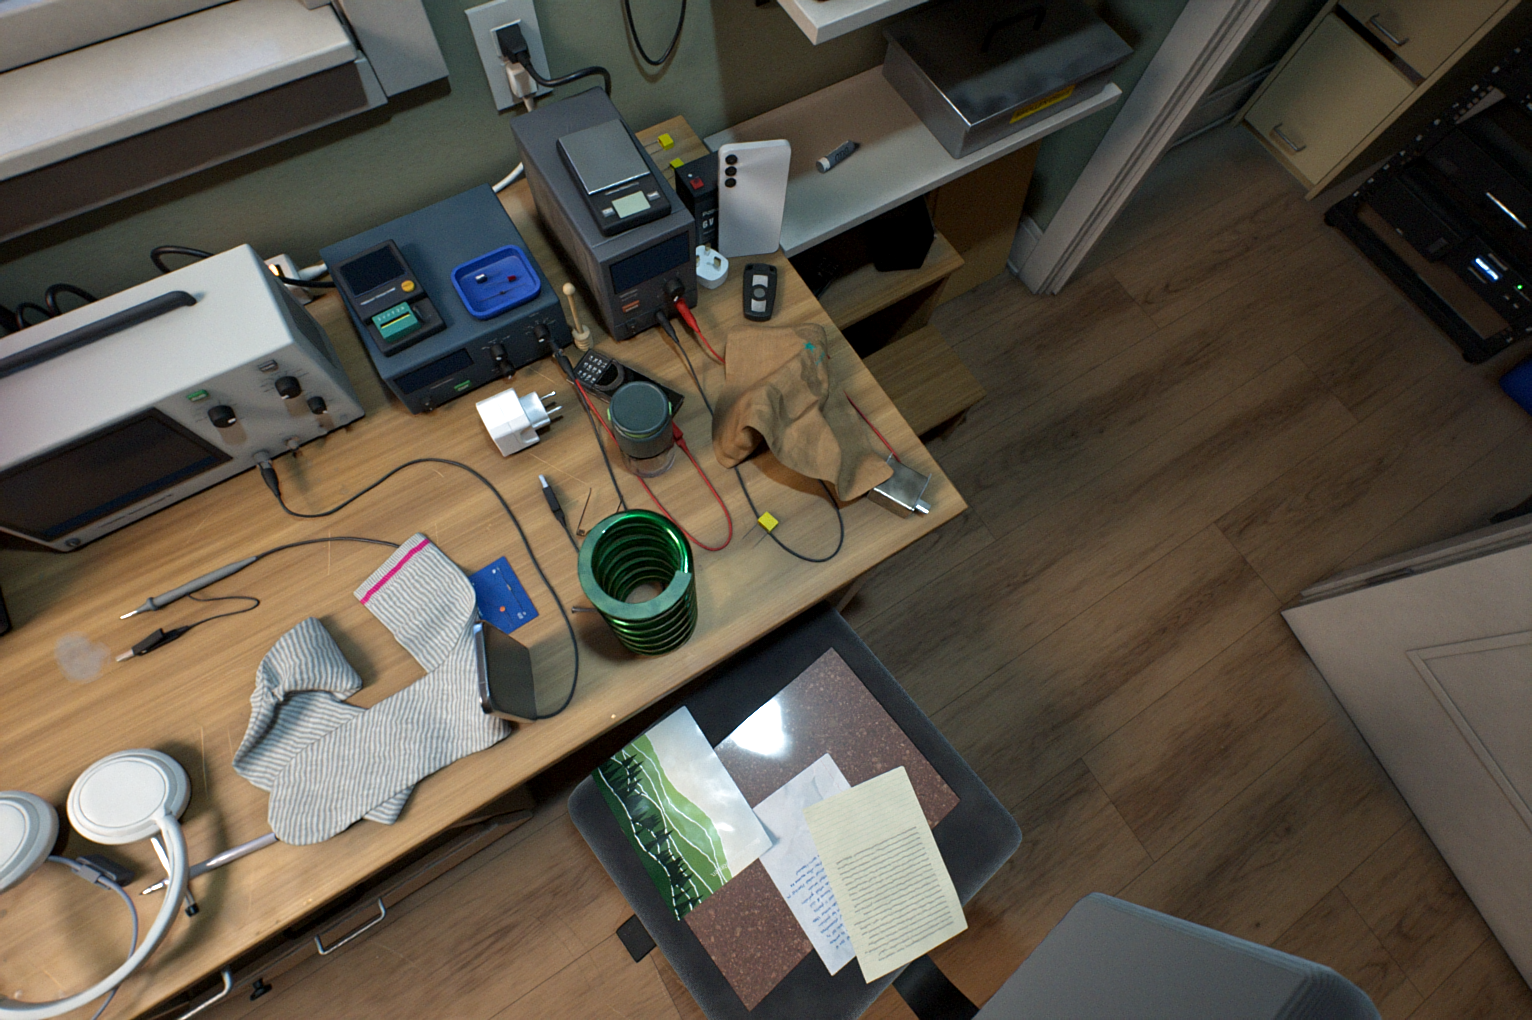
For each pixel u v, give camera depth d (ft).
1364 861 4.634
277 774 2.177
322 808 2.121
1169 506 5.409
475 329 2.421
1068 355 5.813
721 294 2.881
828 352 2.820
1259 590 5.224
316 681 2.171
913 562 5.133
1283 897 4.531
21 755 2.164
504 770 2.233
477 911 4.231
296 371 2.235
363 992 4.061
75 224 2.293
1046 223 5.567
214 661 2.289
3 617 2.248
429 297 2.452
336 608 2.369
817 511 2.590
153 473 2.257
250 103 2.227
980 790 3.153
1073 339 5.869
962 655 4.927
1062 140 5.072
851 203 3.370
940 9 3.513
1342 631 4.734
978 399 4.796
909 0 2.387
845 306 4.192
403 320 2.332
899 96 3.623
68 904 2.043
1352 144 6.043
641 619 1.805
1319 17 5.816
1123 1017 1.860
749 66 3.242
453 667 2.272
